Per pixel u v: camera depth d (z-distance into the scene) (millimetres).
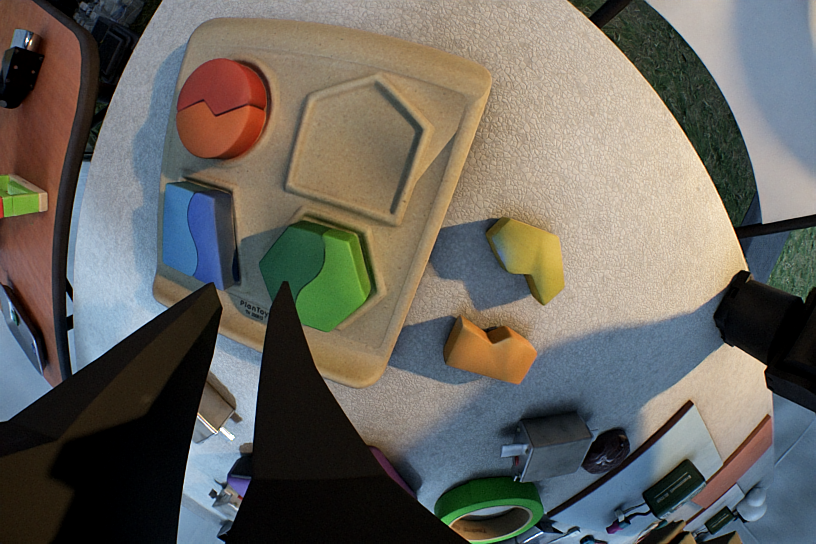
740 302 128
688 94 657
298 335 52
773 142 158
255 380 180
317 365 147
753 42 109
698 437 182
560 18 106
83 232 154
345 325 148
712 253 137
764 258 802
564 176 133
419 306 157
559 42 111
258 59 103
